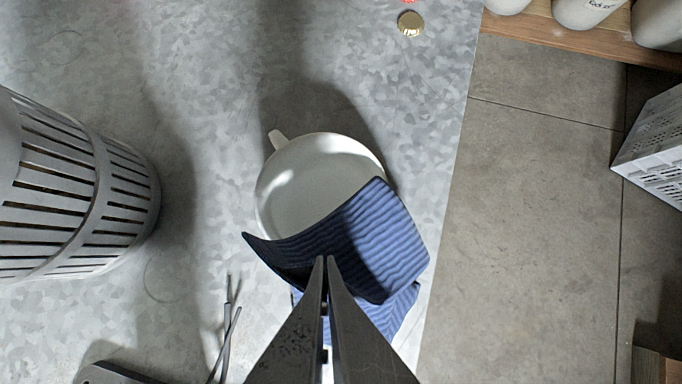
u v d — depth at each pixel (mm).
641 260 1063
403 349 237
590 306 1028
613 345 997
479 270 1063
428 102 291
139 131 288
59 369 237
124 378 225
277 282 251
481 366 987
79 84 302
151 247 260
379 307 218
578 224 1098
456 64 301
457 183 1143
